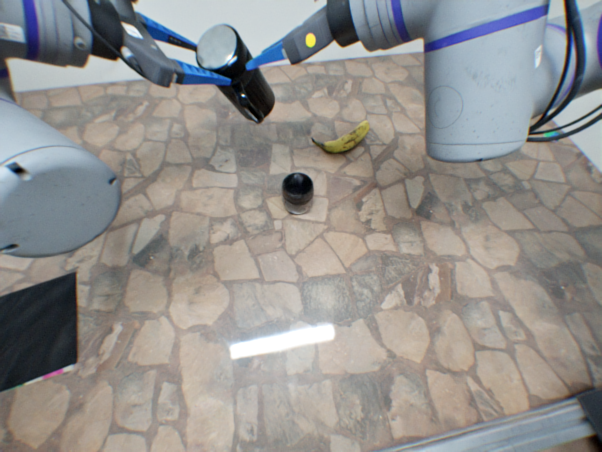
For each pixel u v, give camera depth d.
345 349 0.487
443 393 0.456
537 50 0.216
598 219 0.629
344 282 0.547
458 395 0.455
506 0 0.196
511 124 0.241
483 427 0.421
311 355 0.481
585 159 0.721
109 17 0.273
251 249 0.578
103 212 0.227
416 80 0.876
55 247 0.206
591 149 0.713
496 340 0.498
